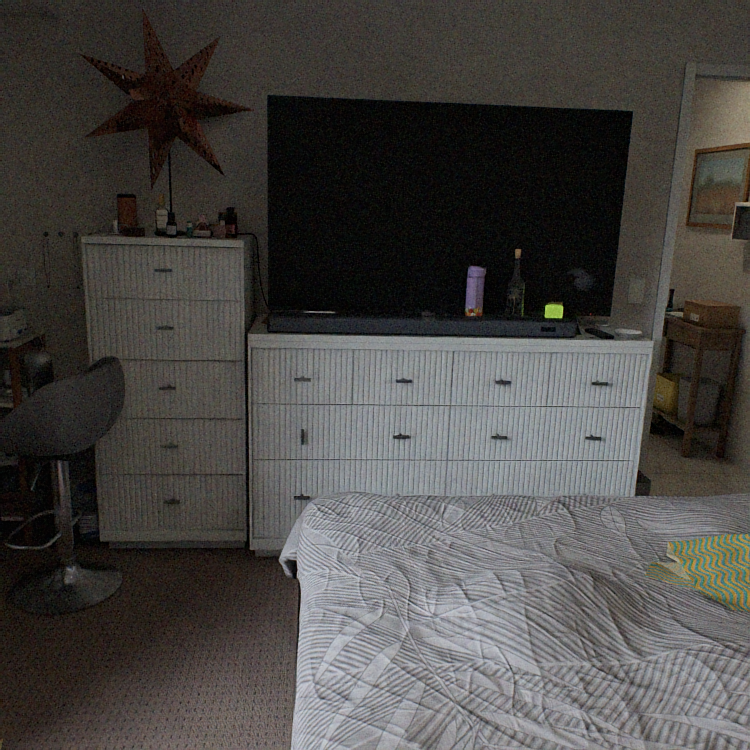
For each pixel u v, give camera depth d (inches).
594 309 118.75
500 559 69.63
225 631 97.03
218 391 111.85
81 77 115.32
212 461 114.47
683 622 58.71
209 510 116.40
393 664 52.96
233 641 94.91
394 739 45.31
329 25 116.21
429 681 51.48
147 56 108.41
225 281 107.91
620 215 115.39
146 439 112.81
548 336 110.61
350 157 110.15
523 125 110.93
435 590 63.10
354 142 109.68
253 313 124.35
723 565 67.35
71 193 119.38
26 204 119.26
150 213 121.07
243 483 115.20
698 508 79.44
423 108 109.25
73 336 124.98
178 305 108.26
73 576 104.85
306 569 69.85
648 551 72.40
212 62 116.23
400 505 80.63
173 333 109.22
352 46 117.22
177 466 114.35
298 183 110.50
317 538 74.12
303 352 108.20
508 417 113.11
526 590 58.86
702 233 184.02
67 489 102.68
